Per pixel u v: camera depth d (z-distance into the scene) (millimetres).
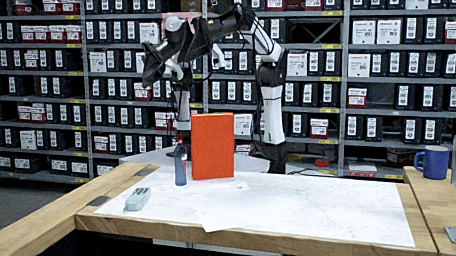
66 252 1203
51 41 4066
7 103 4439
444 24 3291
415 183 1478
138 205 1234
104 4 3893
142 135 3987
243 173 1583
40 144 4264
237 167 1876
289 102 3622
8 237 1076
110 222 1202
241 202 1297
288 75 3600
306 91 3562
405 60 3358
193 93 3826
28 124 4273
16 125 4309
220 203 1290
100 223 1211
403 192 1391
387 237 1070
